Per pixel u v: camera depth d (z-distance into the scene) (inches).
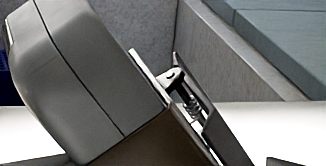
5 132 13.05
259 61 22.39
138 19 28.89
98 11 28.34
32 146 13.14
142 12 28.82
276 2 26.43
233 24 25.32
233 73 23.27
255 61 22.35
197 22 26.76
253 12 24.80
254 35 23.35
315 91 19.33
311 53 21.15
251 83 21.83
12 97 28.69
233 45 23.65
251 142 14.29
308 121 14.71
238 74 22.85
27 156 13.14
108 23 28.63
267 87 20.69
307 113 14.82
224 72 24.07
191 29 27.47
